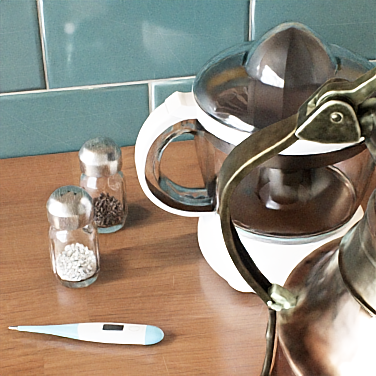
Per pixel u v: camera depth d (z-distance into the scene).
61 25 0.848
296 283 0.442
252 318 0.709
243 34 0.885
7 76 0.867
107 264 0.766
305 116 0.366
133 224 0.813
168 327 0.701
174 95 0.688
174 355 0.676
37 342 0.690
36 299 0.730
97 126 0.915
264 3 0.871
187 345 0.685
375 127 0.357
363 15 0.896
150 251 0.780
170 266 0.763
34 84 0.877
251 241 0.709
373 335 0.381
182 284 0.744
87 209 0.705
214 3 0.862
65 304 0.725
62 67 0.872
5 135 0.902
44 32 0.850
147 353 0.678
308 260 0.458
